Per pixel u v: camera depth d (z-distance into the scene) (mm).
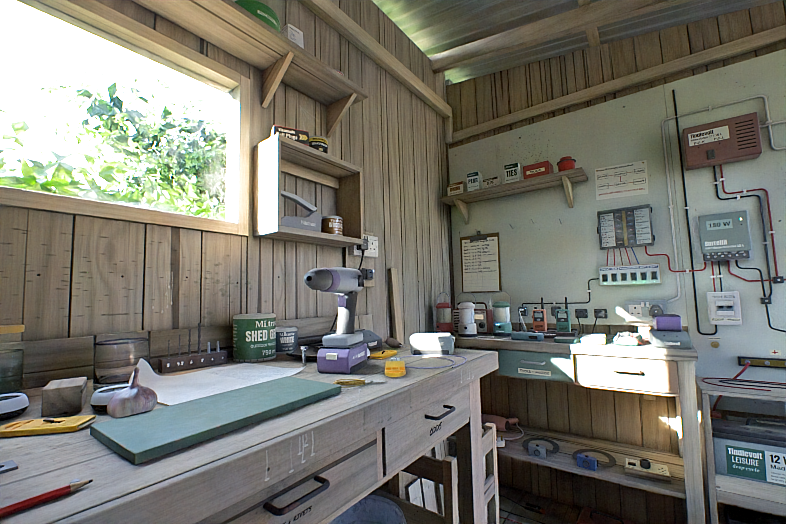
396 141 1709
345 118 1420
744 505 1052
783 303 1212
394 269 1579
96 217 747
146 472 316
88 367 705
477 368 824
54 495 271
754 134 1229
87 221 734
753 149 1230
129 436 372
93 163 1250
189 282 893
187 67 951
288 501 442
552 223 1711
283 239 1107
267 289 1076
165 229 856
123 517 269
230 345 952
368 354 848
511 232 1834
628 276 1481
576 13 1584
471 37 1937
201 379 675
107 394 491
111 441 366
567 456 1426
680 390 1140
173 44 889
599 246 1581
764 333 1238
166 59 916
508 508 1664
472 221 1973
